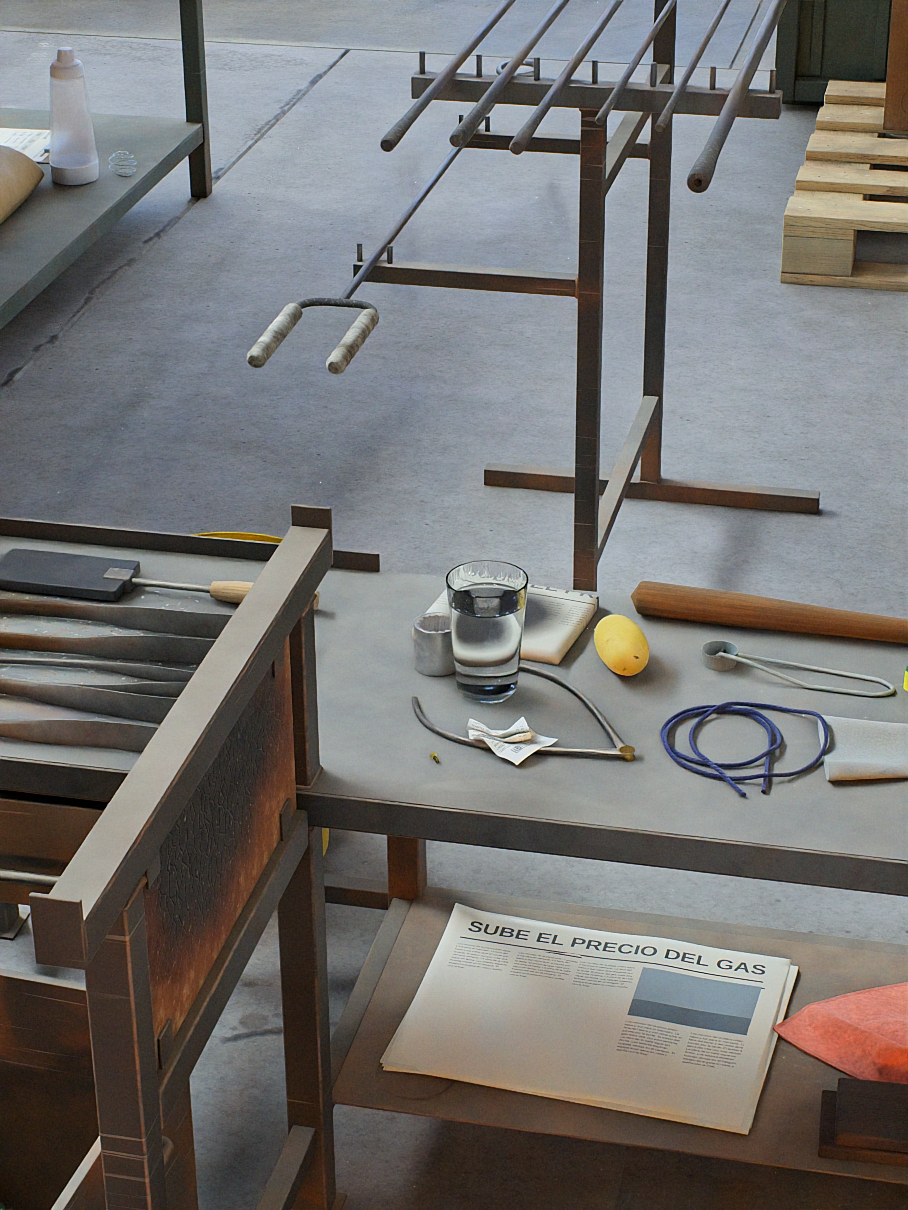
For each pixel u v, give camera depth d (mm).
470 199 5448
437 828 2248
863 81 5997
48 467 4182
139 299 4903
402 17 6886
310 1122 2451
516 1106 2474
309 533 2244
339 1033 2586
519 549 3889
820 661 2478
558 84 3076
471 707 2401
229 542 2688
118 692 2376
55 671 2472
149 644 2482
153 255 5135
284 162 5699
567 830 2217
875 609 3699
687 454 4211
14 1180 2457
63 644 2493
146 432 4312
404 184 5547
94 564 2650
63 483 4124
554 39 6662
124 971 1810
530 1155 2601
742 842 2185
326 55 6533
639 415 3892
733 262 5070
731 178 5568
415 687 2437
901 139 5335
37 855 2368
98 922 1727
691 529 3949
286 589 2145
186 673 2436
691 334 4710
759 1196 2542
